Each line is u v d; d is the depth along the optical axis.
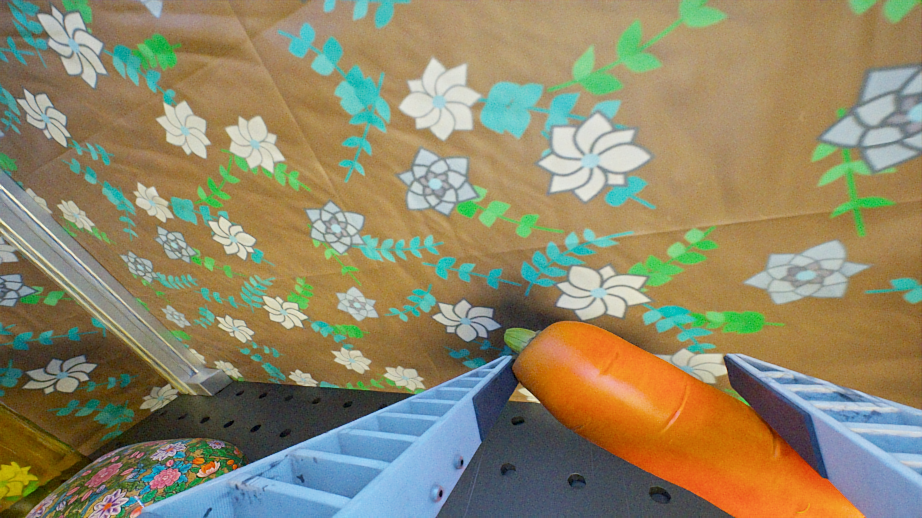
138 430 0.437
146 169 0.293
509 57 0.164
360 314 0.318
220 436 0.381
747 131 0.152
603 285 0.220
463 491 0.246
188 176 0.282
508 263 0.233
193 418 0.433
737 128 0.153
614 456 0.243
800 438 0.067
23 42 0.253
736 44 0.137
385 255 0.265
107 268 0.424
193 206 0.302
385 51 0.179
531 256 0.224
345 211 0.251
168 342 0.473
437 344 0.309
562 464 0.247
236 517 0.061
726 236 0.180
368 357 0.357
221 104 0.231
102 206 0.347
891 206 0.152
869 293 0.175
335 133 0.217
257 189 0.266
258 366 0.454
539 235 0.214
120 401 0.445
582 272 0.220
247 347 0.431
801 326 0.196
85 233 0.390
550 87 0.166
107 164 0.306
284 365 0.429
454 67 0.174
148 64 0.230
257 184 0.263
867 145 0.143
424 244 0.246
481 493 0.241
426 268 0.259
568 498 0.223
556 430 0.277
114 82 0.248
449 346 0.305
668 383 0.094
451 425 0.079
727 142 0.157
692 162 0.166
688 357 0.232
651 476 0.223
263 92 0.216
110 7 0.214
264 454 0.335
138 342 0.443
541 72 0.163
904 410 0.060
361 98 0.198
